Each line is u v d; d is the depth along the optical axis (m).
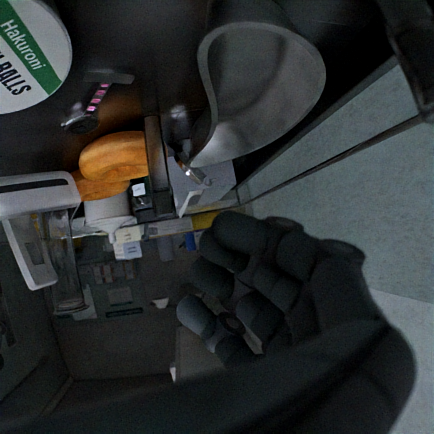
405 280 0.263
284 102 0.226
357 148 0.211
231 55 0.174
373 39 0.146
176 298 3.553
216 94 0.162
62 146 0.272
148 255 3.523
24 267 0.381
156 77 0.192
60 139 0.252
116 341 3.408
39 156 0.276
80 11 0.099
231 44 0.161
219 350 0.138
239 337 0.140
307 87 0.178
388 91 0.233
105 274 3.349
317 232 0.465
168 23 0.132
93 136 0.272
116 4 0.104
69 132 0.220
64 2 0.088
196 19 0.133
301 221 0.523
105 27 0.119
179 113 0.271
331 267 0.079
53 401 2.501
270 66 0.197
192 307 0.145
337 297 0.066
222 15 0.094
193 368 1.023
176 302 3.551
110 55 0.148
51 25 0.080
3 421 1.467
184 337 1.401
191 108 0.264
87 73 0.152
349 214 0.361
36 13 0.069
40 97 0.133
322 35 0.162
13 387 1.843
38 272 0.405
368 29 0.146
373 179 0.296
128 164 0.281
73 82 0.164
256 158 0.471
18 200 0.255
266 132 0.273
